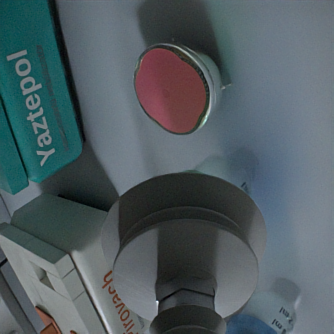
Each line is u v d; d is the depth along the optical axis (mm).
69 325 390
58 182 445
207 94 214
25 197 538
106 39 282
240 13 206
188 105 224
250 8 201
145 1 243
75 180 416
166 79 224
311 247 253
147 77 234
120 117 316
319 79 196
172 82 222
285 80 209
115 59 287
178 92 223
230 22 213
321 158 218
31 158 307
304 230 251
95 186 395
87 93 329
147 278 86
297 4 184
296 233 256
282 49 201
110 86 305
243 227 95
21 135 296
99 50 293
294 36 194
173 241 83
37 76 290
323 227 239
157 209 92
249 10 202
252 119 236
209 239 83
